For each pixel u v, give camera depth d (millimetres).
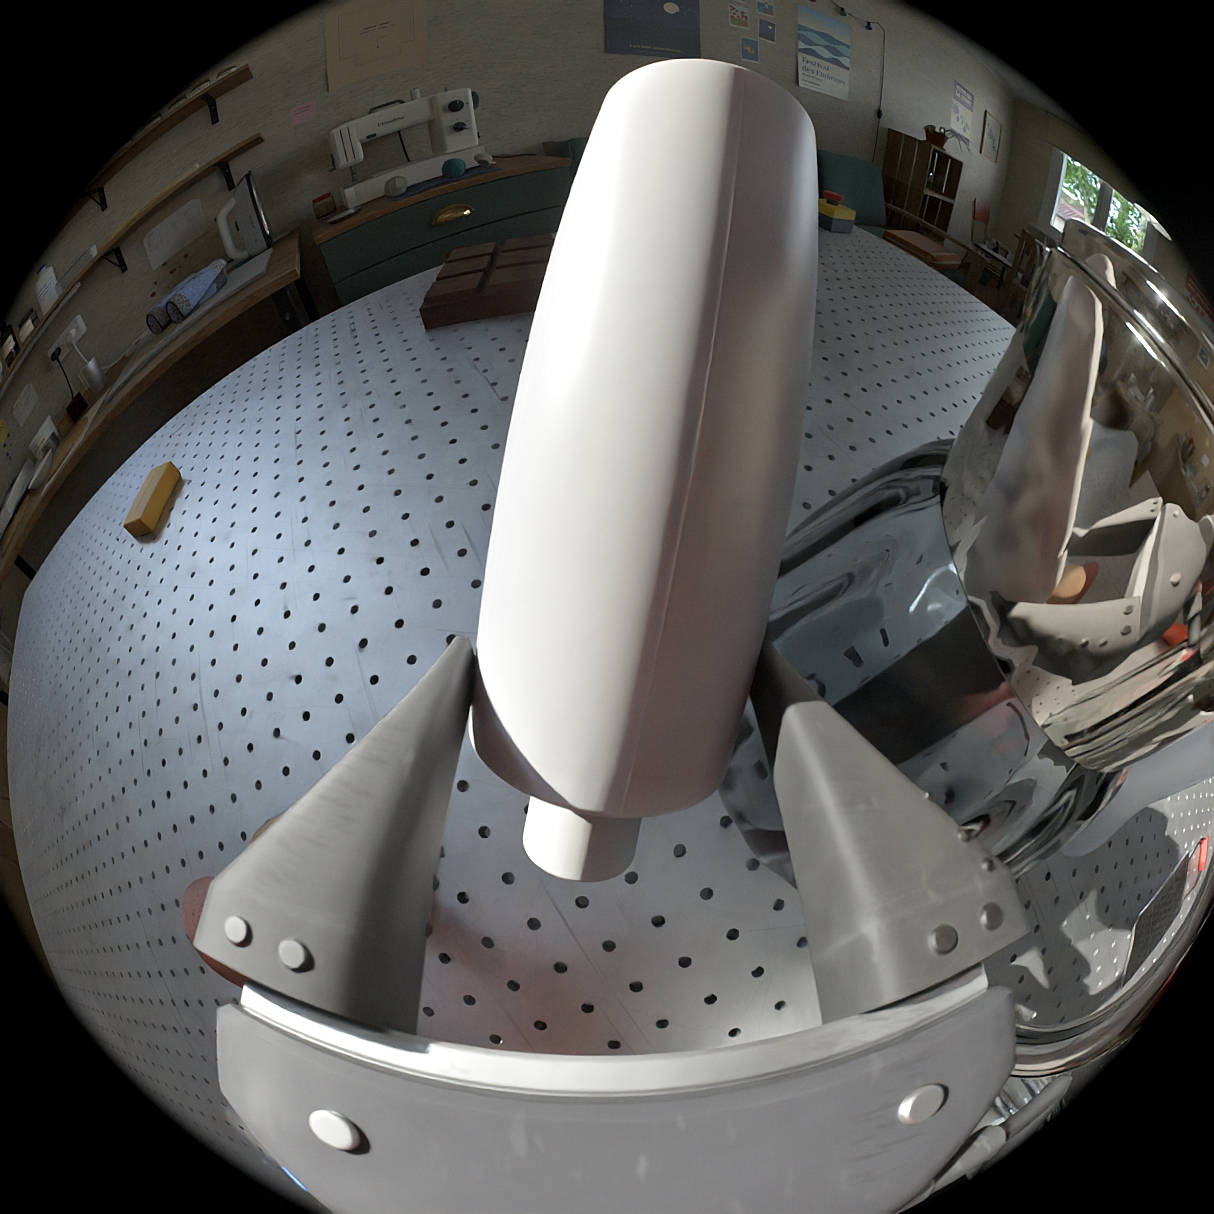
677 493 72
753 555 80
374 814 57
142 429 893
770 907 181
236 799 209
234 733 223
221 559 286
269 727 226
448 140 704
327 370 396
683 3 453
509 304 400
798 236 68
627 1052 148
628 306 67
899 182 1418
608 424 71
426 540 281
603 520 73
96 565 305
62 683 234
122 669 243
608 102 67
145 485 313
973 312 475
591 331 70
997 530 63
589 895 189
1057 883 155
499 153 942
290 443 342
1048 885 156
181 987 129
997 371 63
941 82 682
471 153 756
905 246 1278
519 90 741
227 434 368
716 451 71
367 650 248
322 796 58
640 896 188
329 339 434
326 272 994
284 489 314
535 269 393
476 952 174
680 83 54
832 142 1239
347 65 375
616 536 73
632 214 64
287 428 354
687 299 65
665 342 67
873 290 460
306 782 212
